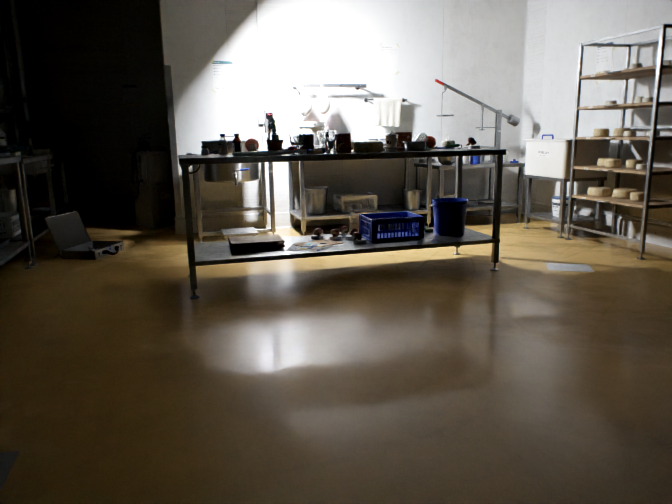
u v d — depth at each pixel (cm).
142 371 246.0
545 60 625.0
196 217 580.0
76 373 245.2
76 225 507.3
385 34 609.2
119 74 834.4
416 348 266.5
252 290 370.6
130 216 724.4
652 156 421.8
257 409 210.2
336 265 436.3
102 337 288.7
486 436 188.8
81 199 821.1
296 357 258.3
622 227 530.8
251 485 164.7
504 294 351.3
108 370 247.7
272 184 541.6
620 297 340.8
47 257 484.6
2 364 256.4
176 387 229.8
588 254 458.6
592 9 550.2
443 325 297.3
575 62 578.8
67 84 818.4
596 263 427.6
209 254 369.9
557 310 318.5
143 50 836.9
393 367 245.5
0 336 292.8
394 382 230.7
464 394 219.1
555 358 252.0
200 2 553.2
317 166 617.3
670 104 418.3
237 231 523.8
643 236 434.2
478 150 386.1
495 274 400.4
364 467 172.6
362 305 334.2
